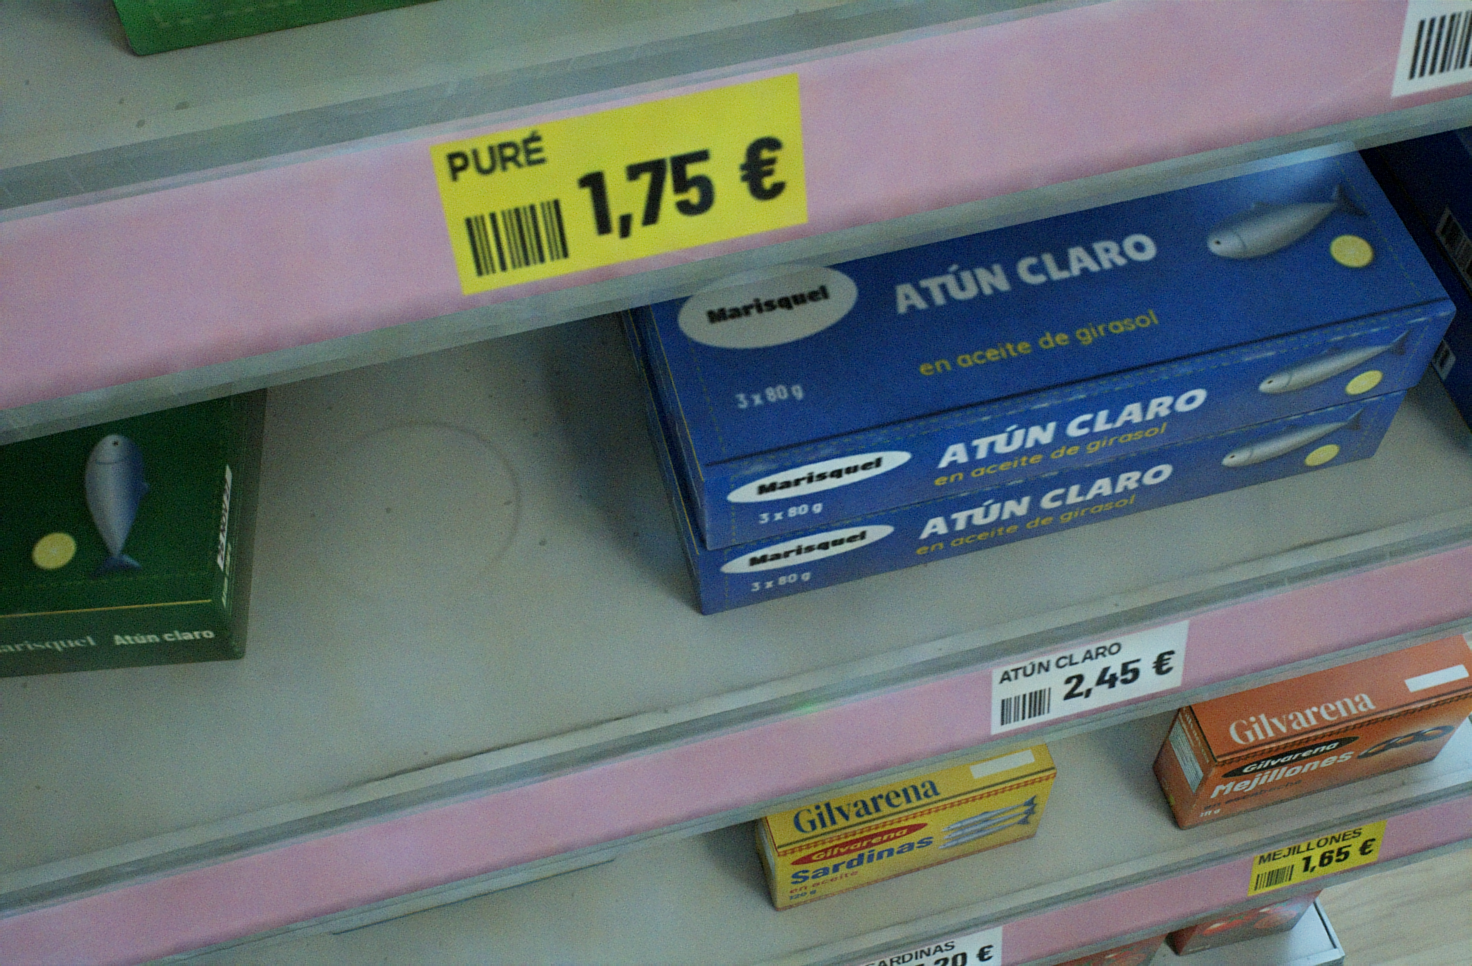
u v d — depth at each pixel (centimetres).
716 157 27.8
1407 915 163.0
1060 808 69.9
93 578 44.9
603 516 49.8
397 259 27.5
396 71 26.0
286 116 25.6
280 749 45.9
